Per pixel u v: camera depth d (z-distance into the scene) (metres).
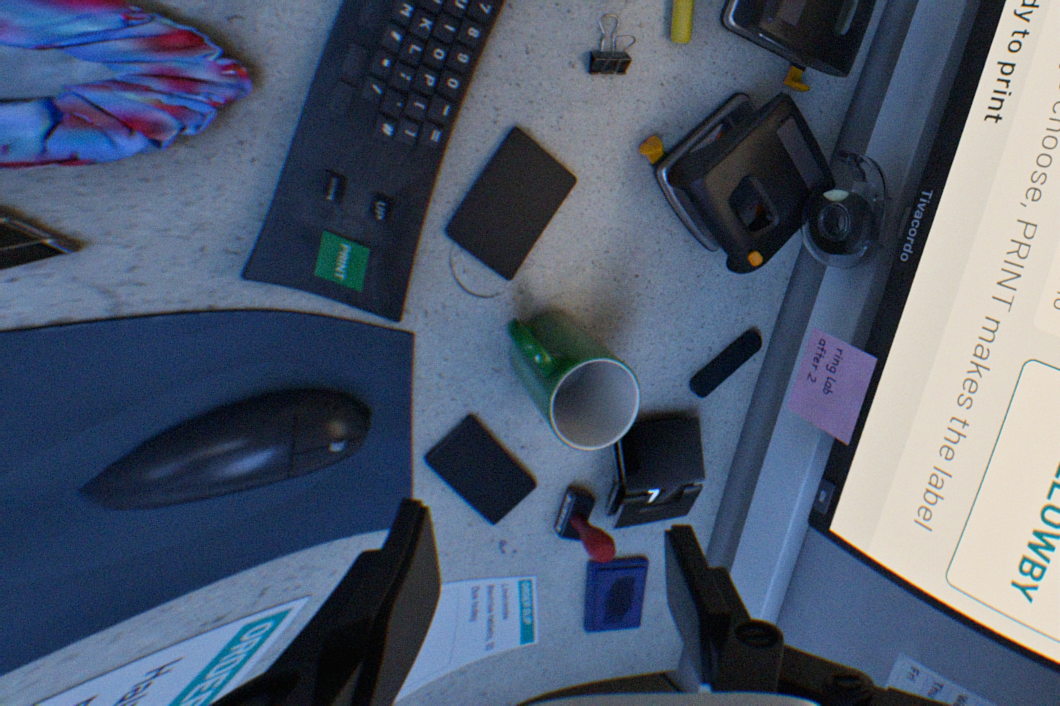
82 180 0.264
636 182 0.559
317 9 0.319
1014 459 0.432
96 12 0.248
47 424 0.274
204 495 0.291
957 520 0.439
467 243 0.439
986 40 0.545
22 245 0.257
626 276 0.564
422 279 0.415
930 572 0.436
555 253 0.508
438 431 0.425
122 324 0.277
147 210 0.275
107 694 0.313
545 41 0.474
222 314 0.297
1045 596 0.388
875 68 0.748
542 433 0.509
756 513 0.627
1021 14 0.532
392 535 0.103
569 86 0.497
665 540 0.152
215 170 0.288
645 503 0.566
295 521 0.336
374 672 0.088
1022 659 0.470
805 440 0.620
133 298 0.278
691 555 0.142
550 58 0.480
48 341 0.268
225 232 0.294
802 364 0.552
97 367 0.276
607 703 0.079
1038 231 0.472
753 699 0.093
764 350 0.703
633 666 0.593
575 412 0.491
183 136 0.278
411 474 0.398
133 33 0.253
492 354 0.468
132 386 0.283
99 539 0.293
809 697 0.115
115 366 0.279
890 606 0.550
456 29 0.402
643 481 0.556
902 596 0.548
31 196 0.259
